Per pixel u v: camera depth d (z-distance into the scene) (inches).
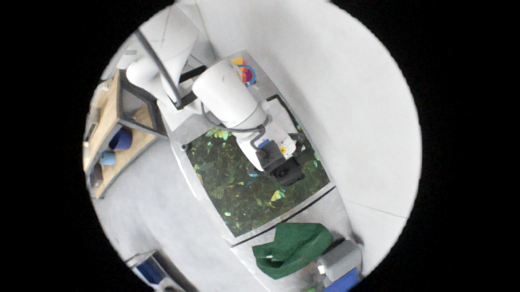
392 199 8.09
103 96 25.49
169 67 6.15
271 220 19.48
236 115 8.94
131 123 33.34
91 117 19.89
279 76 18.87
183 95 9.32
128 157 49.07
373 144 9.16
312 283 17.67
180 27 4.26
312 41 8.93
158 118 60.73
